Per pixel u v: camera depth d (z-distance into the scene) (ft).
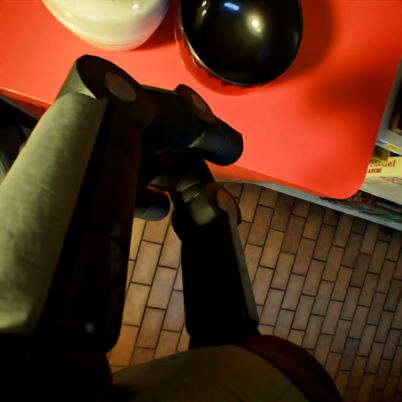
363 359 5.036
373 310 4.985
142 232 3.761
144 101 0.178
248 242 4.190
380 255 4.902
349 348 4.924
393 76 1.146
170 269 3.914
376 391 5.198
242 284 0.259
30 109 1.533
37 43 0.803
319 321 4.690
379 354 5.127
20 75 0.799
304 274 4.514
